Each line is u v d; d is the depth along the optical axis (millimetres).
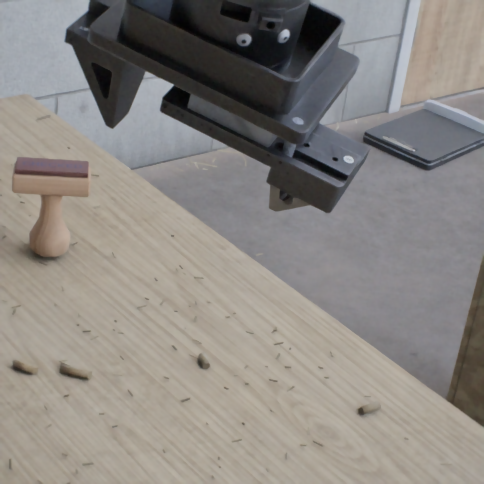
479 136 3412
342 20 511
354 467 716
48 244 876
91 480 678
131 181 1022
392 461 725
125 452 703
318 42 525
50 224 875
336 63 519
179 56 486
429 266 2758
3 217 939
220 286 885
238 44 476
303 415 756
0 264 876
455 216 3007
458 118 3480
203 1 469
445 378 2356
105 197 990
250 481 693
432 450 740
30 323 812
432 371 2373
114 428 722
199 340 818
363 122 3489
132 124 2955
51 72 2724
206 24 474
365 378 801
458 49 3674
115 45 493
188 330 827
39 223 878
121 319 829
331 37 499
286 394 774
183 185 2982
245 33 472
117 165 1047
